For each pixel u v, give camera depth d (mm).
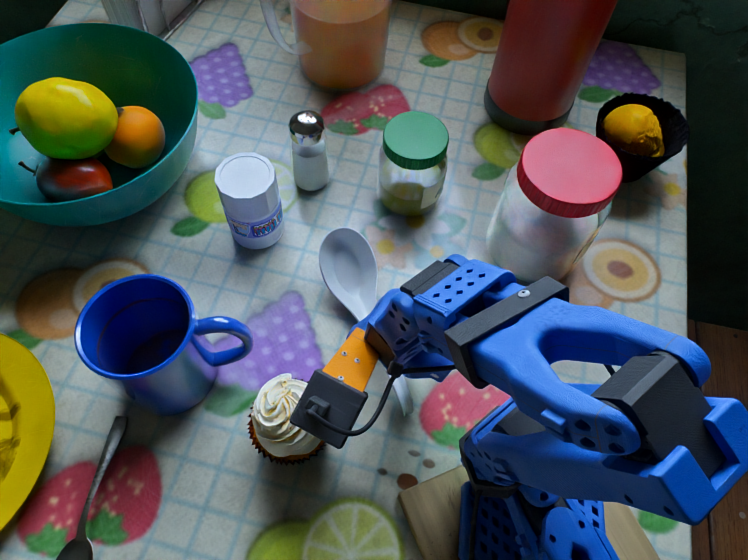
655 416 219
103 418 468
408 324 326
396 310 330
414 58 691
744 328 1252
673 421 221
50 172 521
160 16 682
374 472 453
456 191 593
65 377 484
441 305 296
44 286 525
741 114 818
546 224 500
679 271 553
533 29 531
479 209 583
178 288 421
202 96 650
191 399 458
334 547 426
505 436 317
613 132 564
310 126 517
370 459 457
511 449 299
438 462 458
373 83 668
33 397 459
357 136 627
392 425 471
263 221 515
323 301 526
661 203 593
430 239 563
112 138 534
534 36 535
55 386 480
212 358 466
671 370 224
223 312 517
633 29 752
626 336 249
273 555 422
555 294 286
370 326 361
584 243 497
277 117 637
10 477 430
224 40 697
